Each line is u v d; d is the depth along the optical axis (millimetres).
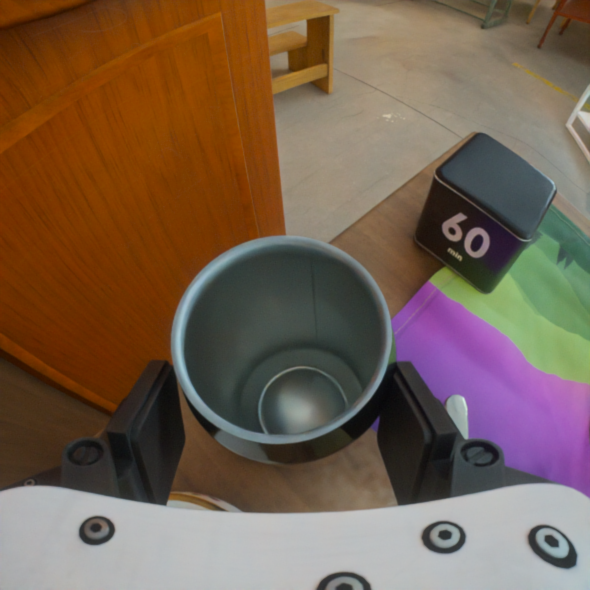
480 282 223
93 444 72
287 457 96
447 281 231
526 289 234
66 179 267
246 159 423
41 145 226
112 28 203
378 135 1393
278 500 181
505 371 206
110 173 301
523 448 185
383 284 239
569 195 1269
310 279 141
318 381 202
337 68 1659
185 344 121
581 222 265
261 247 110
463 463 70
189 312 105
